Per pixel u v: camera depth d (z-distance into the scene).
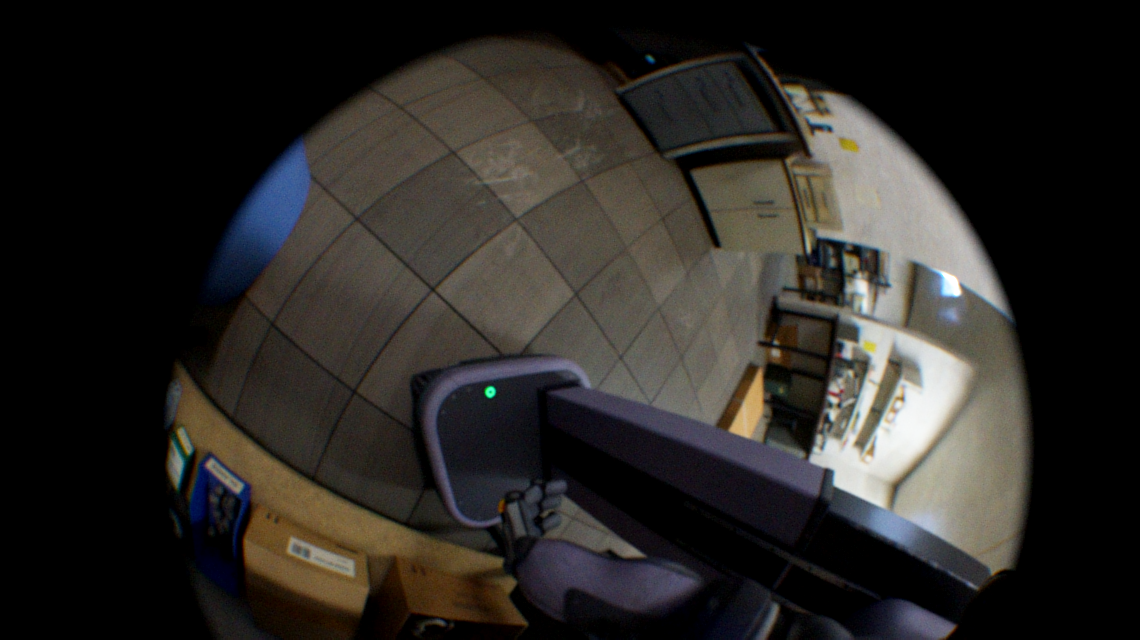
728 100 0.258
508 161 0.456
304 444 0.409
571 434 0.562
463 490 0.554
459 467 0.531
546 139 0.466
